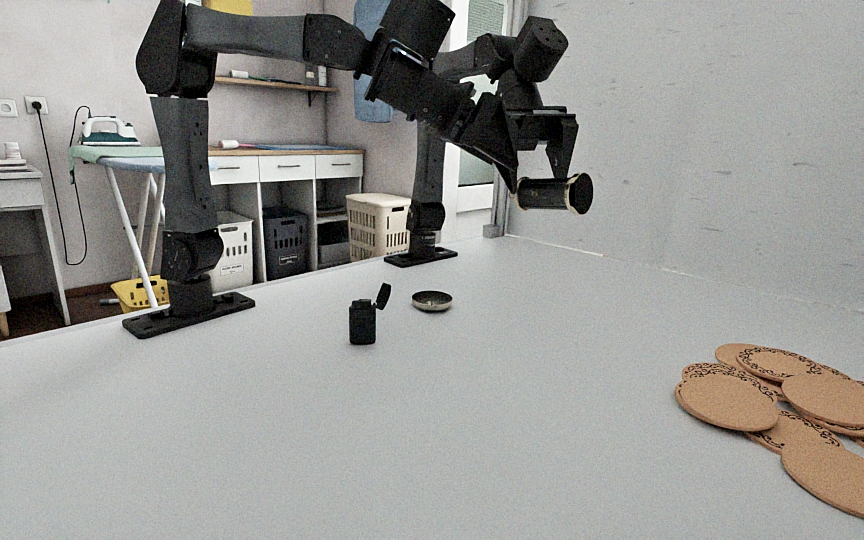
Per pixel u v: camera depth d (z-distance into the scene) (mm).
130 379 581
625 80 1144
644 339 756
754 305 931
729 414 531
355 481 431
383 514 396
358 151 3225
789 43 920
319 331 735
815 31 887
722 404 548
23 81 2333
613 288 997
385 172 3168
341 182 3499
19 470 427
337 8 3216
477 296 916
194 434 486
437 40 550
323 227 3756
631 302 919
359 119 2960
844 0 848
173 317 738
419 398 566
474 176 4255
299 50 575
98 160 1838
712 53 1013
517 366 653
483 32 4096
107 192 2693
